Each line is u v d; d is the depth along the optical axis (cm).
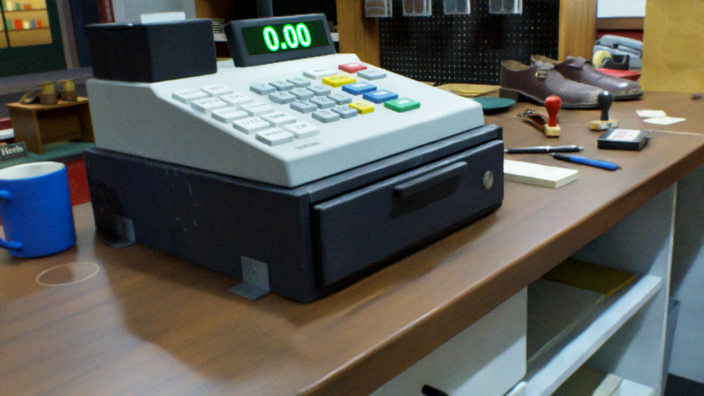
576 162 106.2
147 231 79.1
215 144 67.7
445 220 75.7
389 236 68.5
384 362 55.6
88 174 85.5
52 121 333.0
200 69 78.3
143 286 69.1
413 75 298.8
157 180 74.8
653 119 135.1
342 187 63.9
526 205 87.5
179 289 67.9
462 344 72.6
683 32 161.5
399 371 57.4
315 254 62.6
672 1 161.4
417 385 67.2
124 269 73.8
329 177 65.2
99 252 79.4
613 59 205.2
